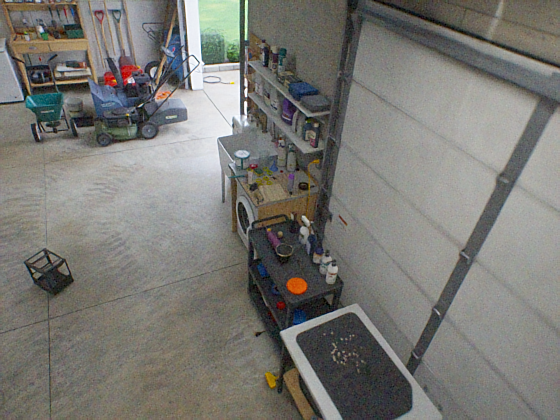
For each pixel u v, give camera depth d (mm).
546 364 1856
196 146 5680
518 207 1801
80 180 4854
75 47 6284
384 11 2289
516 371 2018
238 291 3667
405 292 2700
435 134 2144
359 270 3186
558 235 1667
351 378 2281
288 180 3392
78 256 3879
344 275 3434
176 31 6847
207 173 5159
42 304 3422
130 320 3351
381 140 2569
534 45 1636
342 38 2614
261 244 3000
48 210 4382
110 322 3324
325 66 3066
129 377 2968
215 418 2778
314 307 3002
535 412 1975
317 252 2781
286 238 3071
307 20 3155
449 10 1959
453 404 2516
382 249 2829
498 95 1768
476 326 2190
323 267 2756
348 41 2633
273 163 3682
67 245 3985
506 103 1742
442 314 2398
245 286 3719
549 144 1616
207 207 4606
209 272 3832
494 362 2134
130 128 5619
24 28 6284
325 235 3590
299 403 2642
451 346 2409
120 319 3353
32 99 5326
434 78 2068
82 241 4043
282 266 2836
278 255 2825
